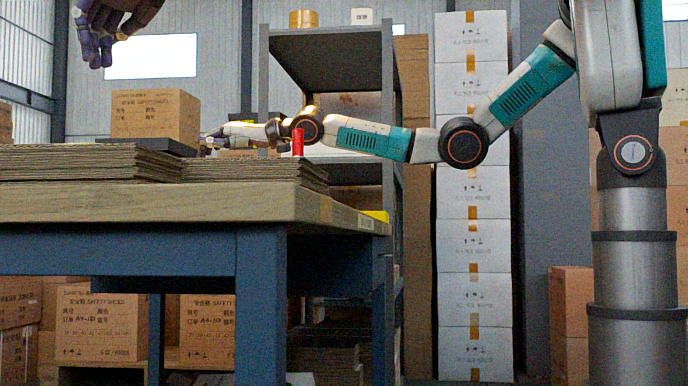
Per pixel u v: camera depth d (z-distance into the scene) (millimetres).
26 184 620
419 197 3575
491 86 3544
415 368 3504
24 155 621
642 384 921
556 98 3498
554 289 3194
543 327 3421
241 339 582
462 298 3479
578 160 3460
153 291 1617
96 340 3256
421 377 3497
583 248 3424
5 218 599
